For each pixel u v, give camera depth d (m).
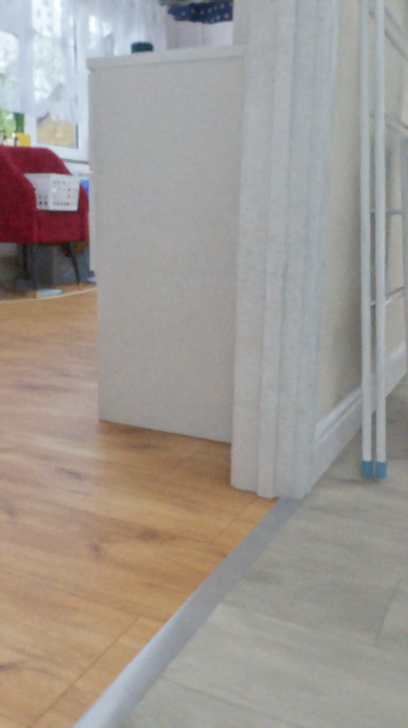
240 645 0.734
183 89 1.277
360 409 1.468
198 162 1.291
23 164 3.784
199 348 1.363
